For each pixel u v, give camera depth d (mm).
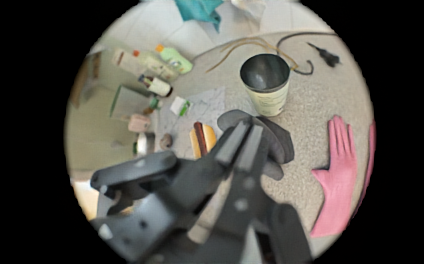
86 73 225
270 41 217
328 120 137
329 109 136
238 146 50
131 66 363
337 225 73
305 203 136
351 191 79
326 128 138
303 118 166
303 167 155
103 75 342
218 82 285
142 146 542
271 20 172
